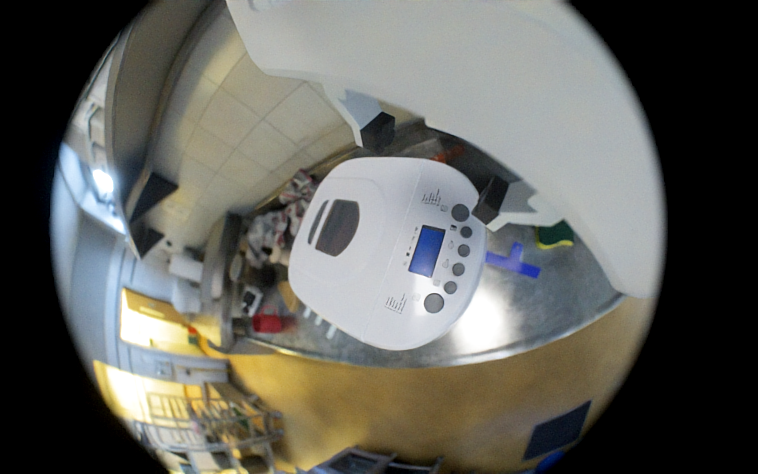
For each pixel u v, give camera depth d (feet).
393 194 0.794
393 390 3.573
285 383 5.265
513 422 1.608
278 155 2.291
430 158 1.815
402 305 0.625
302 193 2.654
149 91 0.639
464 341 1.166
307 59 0.164
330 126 1.977
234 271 2.294
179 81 0.986
